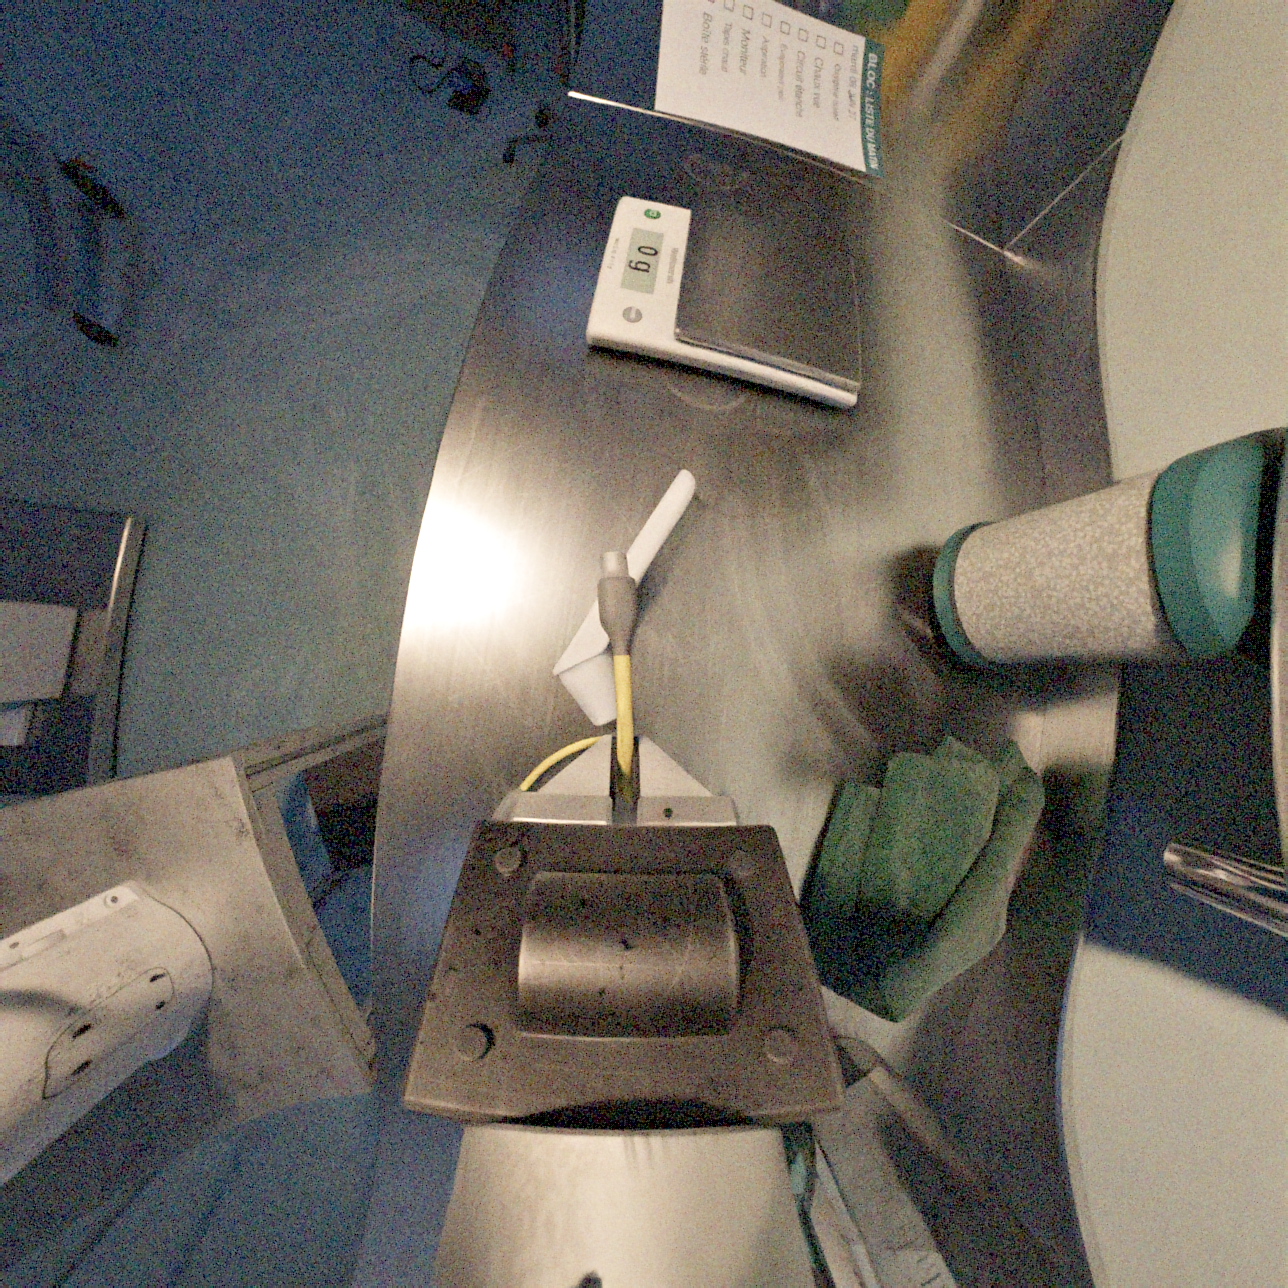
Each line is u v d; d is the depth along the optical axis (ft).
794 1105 0.165
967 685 1.084
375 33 3.859
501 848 0.308
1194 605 0.423
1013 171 1.224
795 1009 0.212
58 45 3.433
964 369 1.148
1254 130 0.844
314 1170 3.247
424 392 3.799
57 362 3.252
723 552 1.004
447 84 3.954
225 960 1.036
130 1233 3.071
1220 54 0.930
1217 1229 0.701
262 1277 3.178
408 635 0.907
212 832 1.062
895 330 1.114
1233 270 0.794
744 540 1.012
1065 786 0.997
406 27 3.915
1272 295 0.750
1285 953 0.634
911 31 1.230
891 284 1.129
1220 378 0.766
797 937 0.252
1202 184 0.871
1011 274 1.211
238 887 1.064
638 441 0.990
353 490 3.682
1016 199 1.198
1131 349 0.901
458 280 3.879
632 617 0.433
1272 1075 0.648
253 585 3.522
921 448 1.098
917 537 1.079
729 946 0.212
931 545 1.085
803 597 1.026
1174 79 0.977
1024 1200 0.852
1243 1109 0.668
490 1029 0.201
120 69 3.483
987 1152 0.912
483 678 0.924
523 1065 0.186
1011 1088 0.884
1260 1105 0.658
